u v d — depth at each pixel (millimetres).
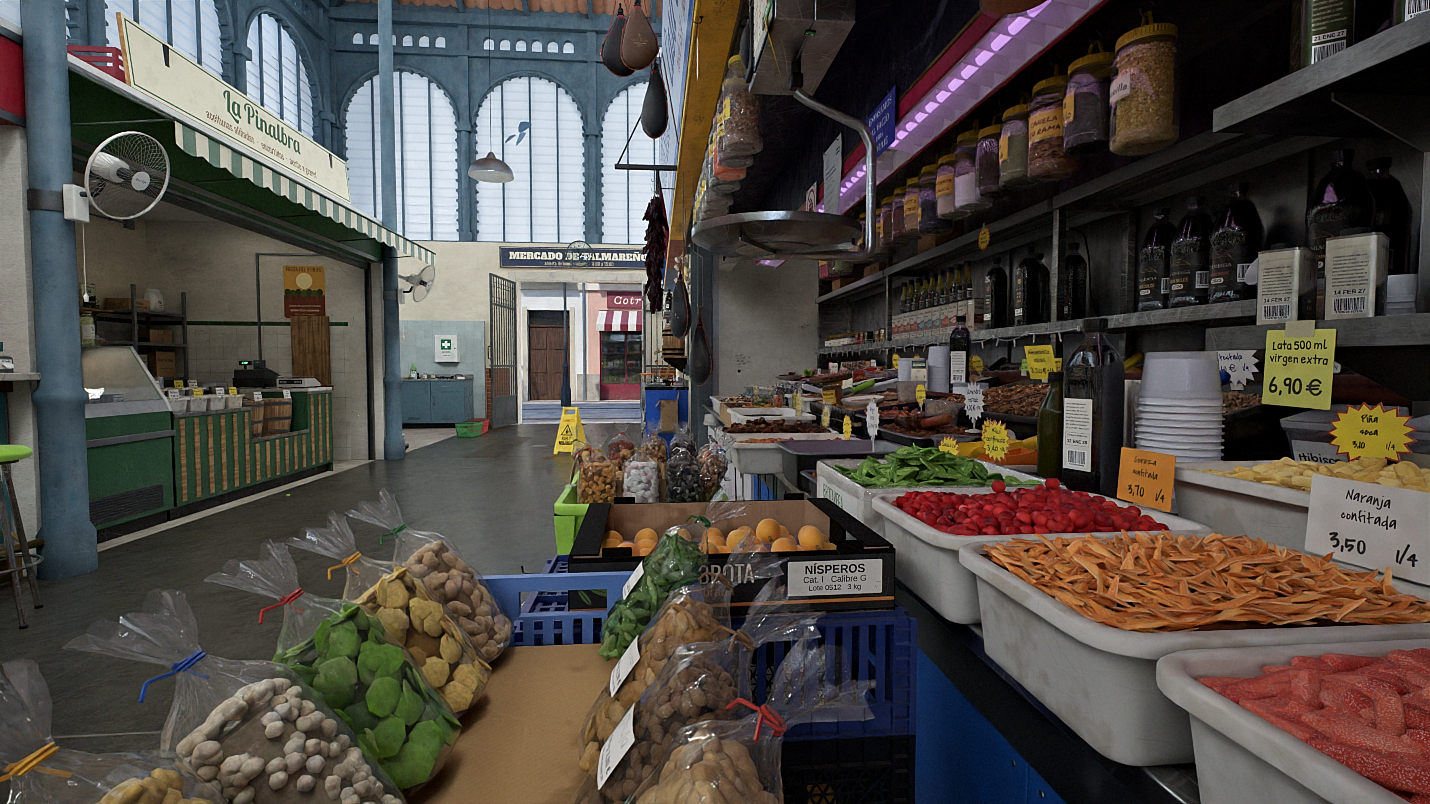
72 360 3347
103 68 4616
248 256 7390
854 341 4642
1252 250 1532
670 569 626
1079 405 1062
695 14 2313
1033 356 2125
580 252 12169
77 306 3379
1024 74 2149
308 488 5787
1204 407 952
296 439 6060
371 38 11964
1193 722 399
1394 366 995
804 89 1809
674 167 4138
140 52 4078
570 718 543
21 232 3271
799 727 787
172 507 4511
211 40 8742
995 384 2434
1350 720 336
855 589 779
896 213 2889
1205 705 369
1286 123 1092
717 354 5339
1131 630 475
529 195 12349
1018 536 723
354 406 7568
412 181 12148
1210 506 803
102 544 3953
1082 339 2504
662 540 669
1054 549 653
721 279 6459
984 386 2430
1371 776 303
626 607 629
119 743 1857
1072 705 520
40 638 2579
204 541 4020
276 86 10259
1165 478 837
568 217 12456
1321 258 1330
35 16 3212
